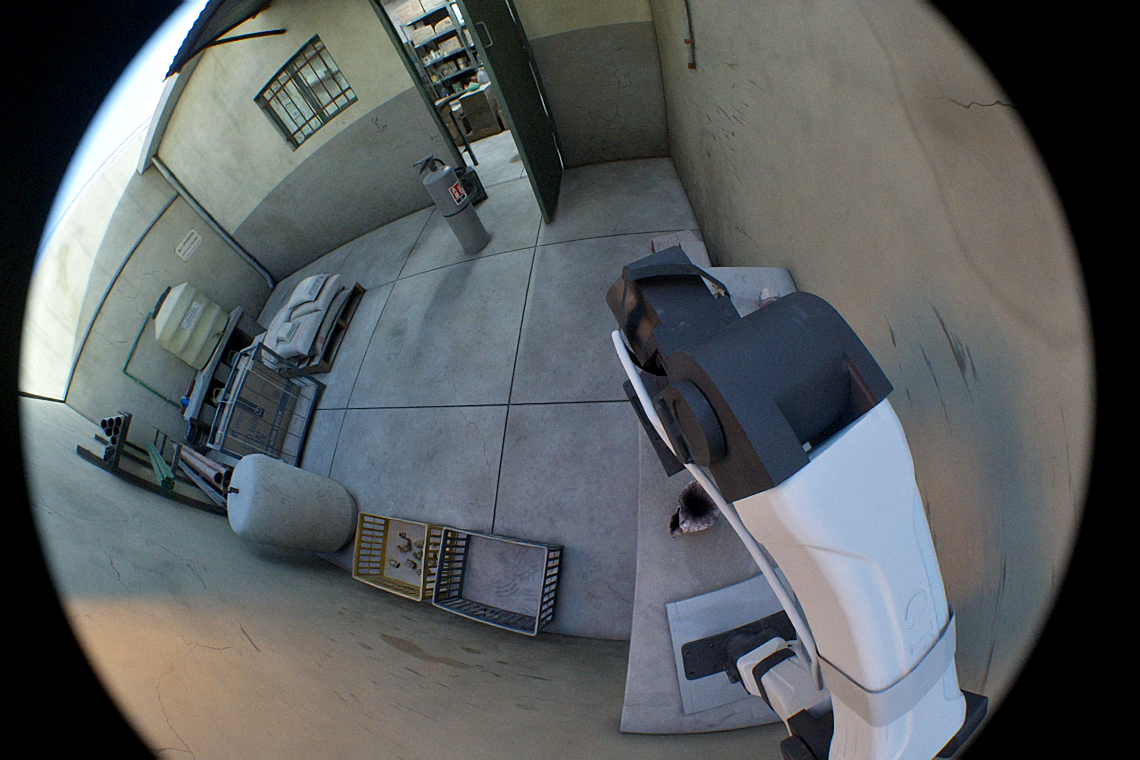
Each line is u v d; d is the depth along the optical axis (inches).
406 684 16.95
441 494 51.58
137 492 20.98
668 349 6.03
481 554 45.25
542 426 52.15
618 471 45.82
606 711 16.78
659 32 40.75
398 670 18.90
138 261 44.70
